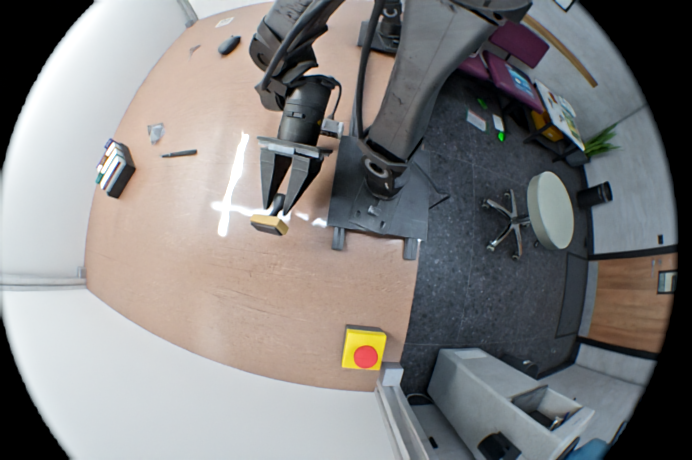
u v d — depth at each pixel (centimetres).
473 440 49.4
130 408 13.4
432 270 114.5
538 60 62.0
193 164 41.9
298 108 24.6
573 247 116.3
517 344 109.8
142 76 43.9
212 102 43.6
